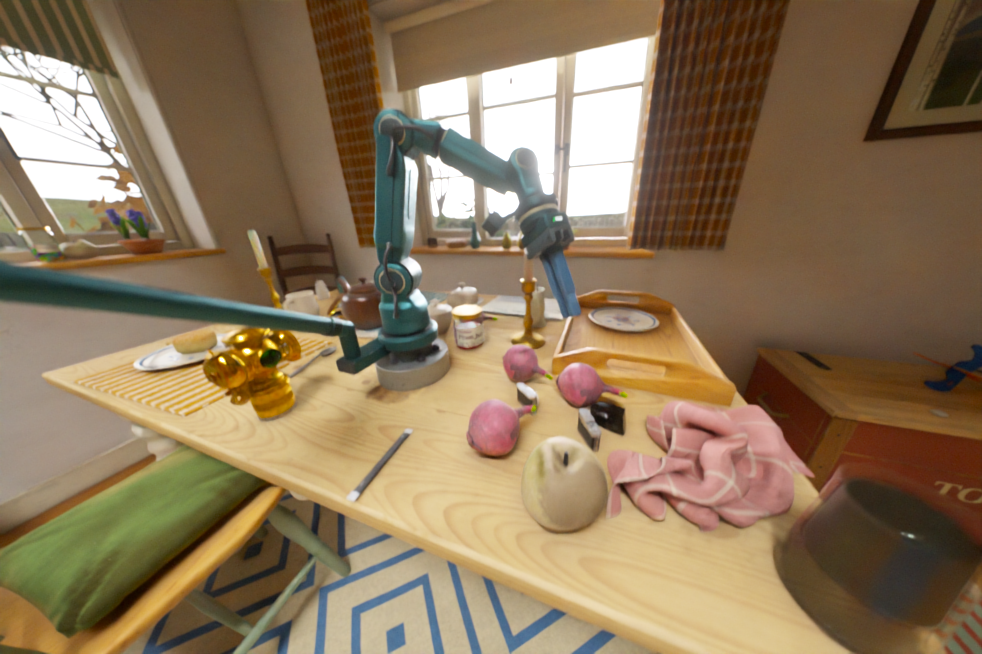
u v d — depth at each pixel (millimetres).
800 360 1055
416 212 1721
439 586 786
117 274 1155
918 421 739
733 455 286
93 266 1086
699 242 1064
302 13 1342
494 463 339
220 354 360
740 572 230
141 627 422
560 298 393
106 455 1159
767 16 803
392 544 891
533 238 386
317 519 974
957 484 761
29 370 990
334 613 738
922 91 803
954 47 759
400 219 415
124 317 1183
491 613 729
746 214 1047
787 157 954
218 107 1410
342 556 863
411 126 364
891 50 802
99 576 422
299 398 477
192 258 1367
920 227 908
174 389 511
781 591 218
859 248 975
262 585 800
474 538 260
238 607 755
